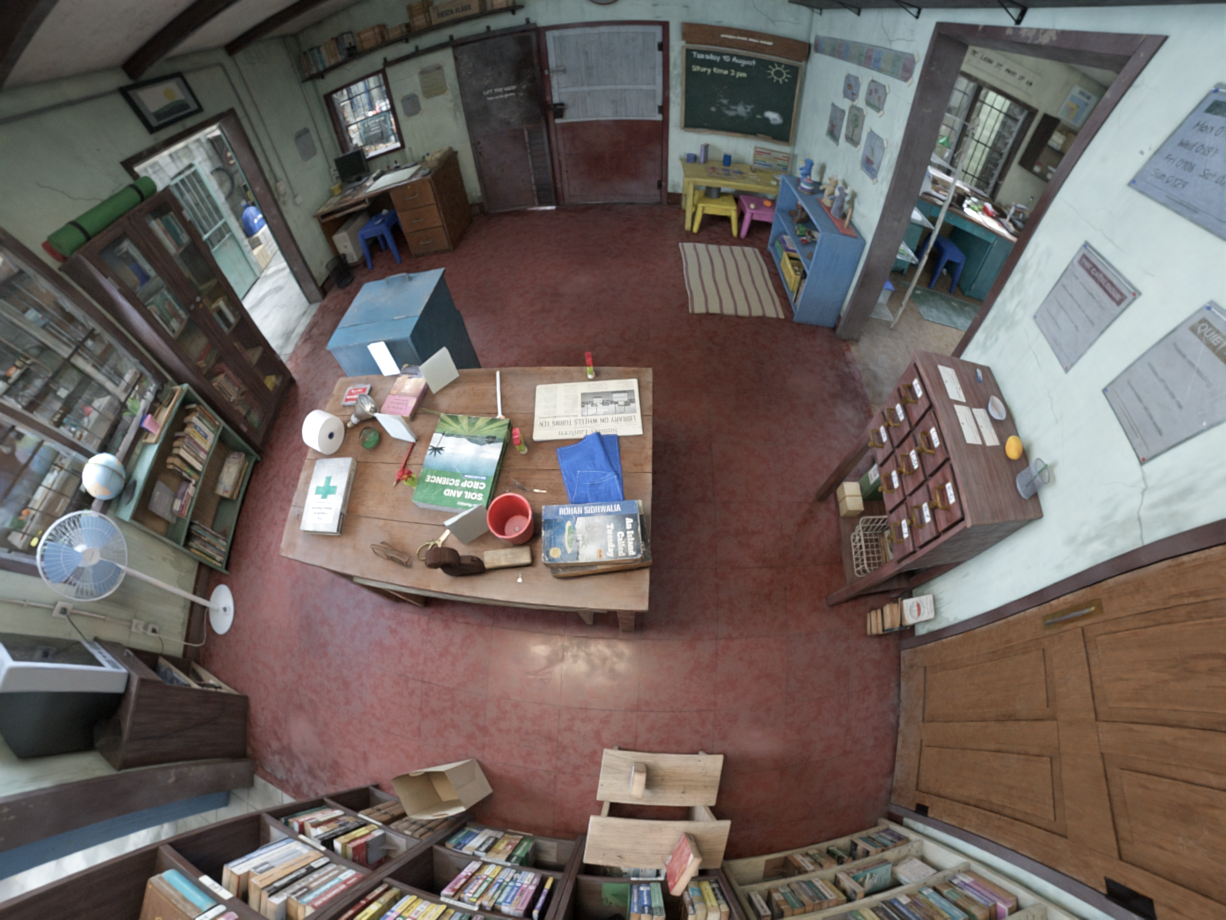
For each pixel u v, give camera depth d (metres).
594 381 1.246
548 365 2.260
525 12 1.523
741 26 1.555
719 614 1.602
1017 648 0.704
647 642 1.561
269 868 0.358
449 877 0.717
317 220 2.456
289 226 2.130
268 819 0.520
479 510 0.938
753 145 2.529
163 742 0.674
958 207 2.015
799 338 2.326
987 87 1.269
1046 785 0.400
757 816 1.131
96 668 0.532
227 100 1.026
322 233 2.584
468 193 3.050
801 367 2.213
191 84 0.776
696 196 2.790
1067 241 0.489
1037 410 0.742
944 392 0.914
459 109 2.262
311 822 0.629
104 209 0.580
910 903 0.425
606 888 0.729
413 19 1.345
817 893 0.611
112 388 1.507
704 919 0.538
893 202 1.418
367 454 1.155
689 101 2.239
